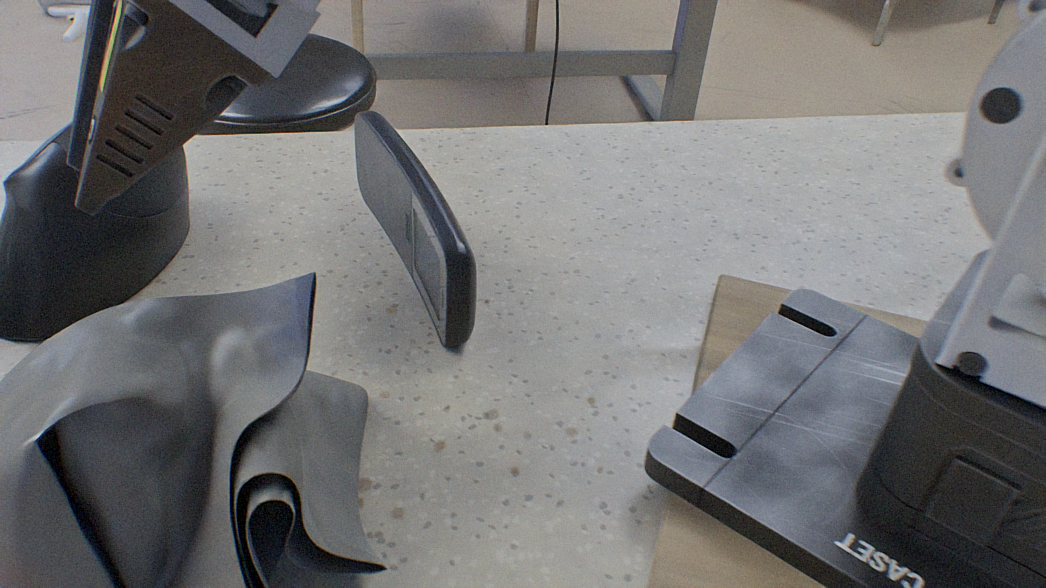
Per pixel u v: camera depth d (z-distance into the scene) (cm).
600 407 33.9
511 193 46.0
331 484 28.7
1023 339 22.4
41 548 22.2
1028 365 22.5
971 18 350.7
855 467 29.7
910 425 25.5
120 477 24.7
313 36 159.3
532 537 28.9
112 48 22.7
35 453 21.9
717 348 35.7
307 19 22.4
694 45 230.7
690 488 29.0
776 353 34.2
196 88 22.5
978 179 21.7
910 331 37.5
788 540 27.2
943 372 24.0
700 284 40.8
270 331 28.2
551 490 30.5
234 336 29.3
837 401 32.3
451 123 248.4
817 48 313.7
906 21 342.7
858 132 54.7
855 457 30.1
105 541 24.9
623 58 230.5
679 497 29.5
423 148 49.2
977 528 25.1
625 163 49.5
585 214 44.9
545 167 48.5
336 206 43.9
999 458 23.8
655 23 322.3
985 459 24.2
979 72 306.1
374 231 42.4
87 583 23.4
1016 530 24.6
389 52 284.7
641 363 36.1
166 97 22.6
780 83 286.8
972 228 46.5
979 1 368.5
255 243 40.9
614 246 42.8
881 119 56.4
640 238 43.5
